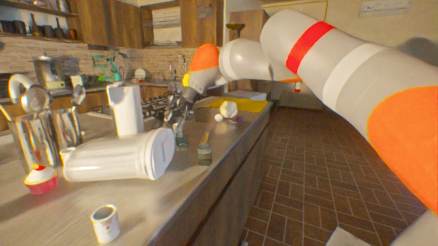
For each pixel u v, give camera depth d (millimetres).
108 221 349
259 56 567
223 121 1126
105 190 508
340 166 2386
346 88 313
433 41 3835
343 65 321
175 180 556
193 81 744
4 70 2173
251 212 1628
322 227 1488
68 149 622
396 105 235
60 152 593
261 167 1749
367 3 3958
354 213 1633
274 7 4884
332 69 335
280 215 1600
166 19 3187
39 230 386
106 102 2759
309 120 4331
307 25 373
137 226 398
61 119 605
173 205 458
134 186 526
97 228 346
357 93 295
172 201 471
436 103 200
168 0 3385
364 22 4210
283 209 1666
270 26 426
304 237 1399
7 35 1969
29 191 500
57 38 2334
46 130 575
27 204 455
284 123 4086
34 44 2378
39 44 2422
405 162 215
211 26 2859
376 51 300
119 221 410
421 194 204
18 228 390
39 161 567
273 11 4919
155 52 3809
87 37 2628
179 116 1094
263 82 3666
